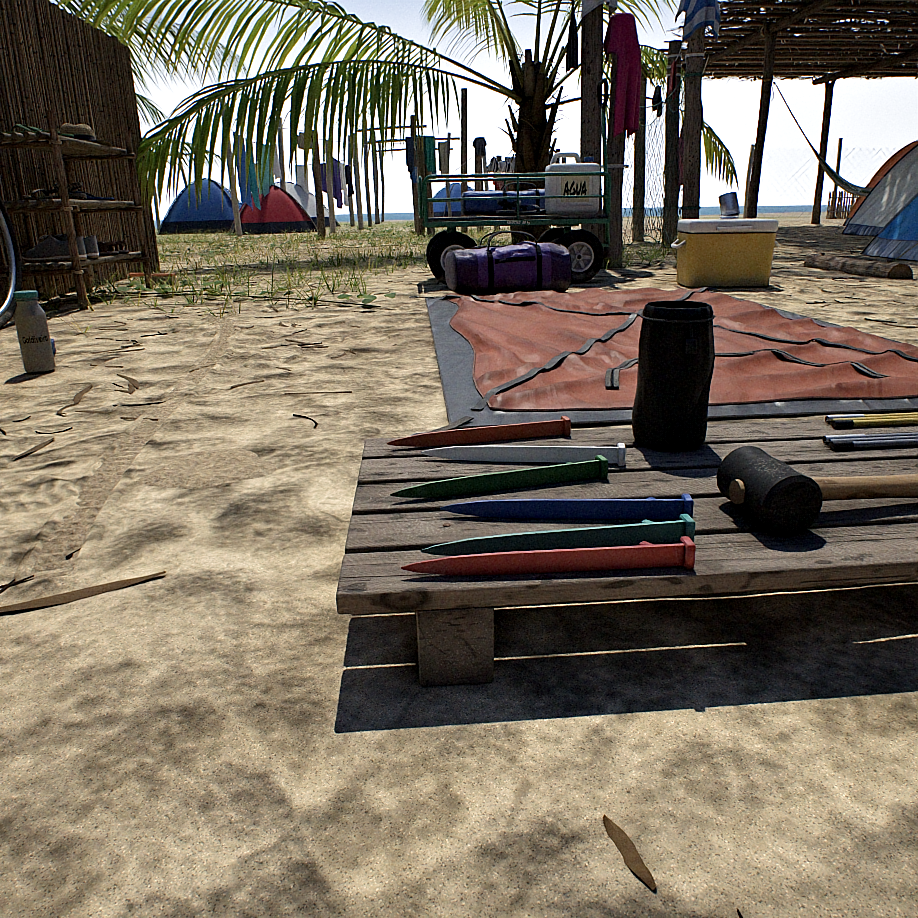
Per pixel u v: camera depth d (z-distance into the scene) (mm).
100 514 923
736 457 673
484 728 532
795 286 3366
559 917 386
